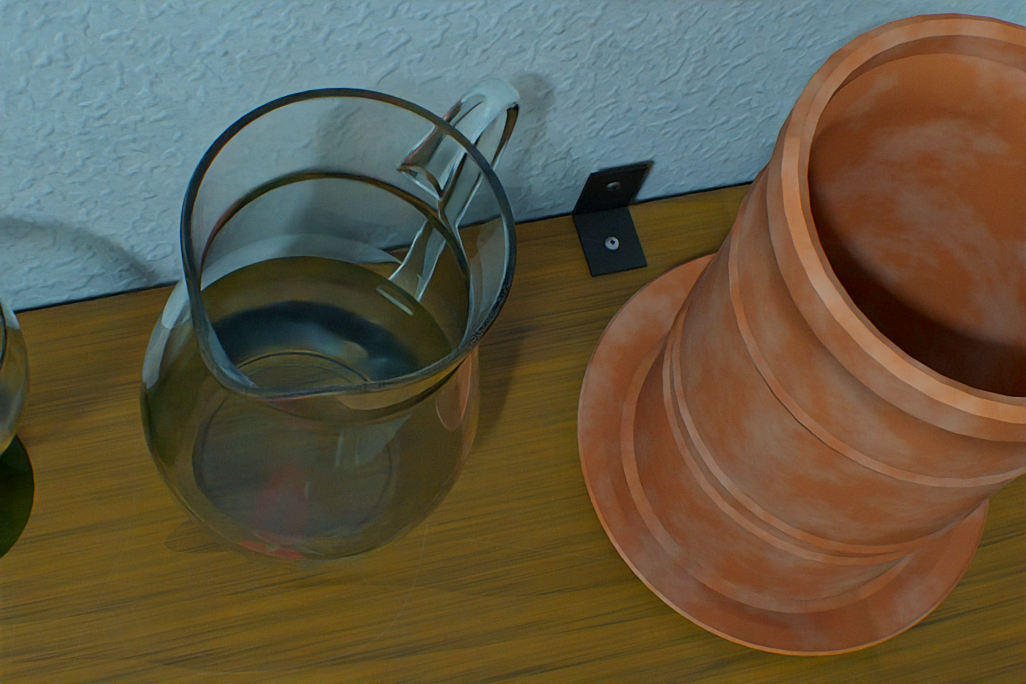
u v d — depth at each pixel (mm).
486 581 715
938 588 732
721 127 787
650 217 790
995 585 752
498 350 754
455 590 712
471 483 730
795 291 552
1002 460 575
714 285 633
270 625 694
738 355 610
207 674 683
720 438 647
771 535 668
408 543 716
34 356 719
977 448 563
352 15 627
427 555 715
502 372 751
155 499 705
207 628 689
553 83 711
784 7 704
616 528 719
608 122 754
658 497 718
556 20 667
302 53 641
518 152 757
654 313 760
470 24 654
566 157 773
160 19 597
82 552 692
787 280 555
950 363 721
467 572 715
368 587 706
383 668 695
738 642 708
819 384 571
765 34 720
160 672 680
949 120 628
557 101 725
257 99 661
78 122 641
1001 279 674
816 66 758
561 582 720
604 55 701
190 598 693
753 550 686
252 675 685
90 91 625
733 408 627
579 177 795
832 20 725
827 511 632
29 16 575
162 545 699
